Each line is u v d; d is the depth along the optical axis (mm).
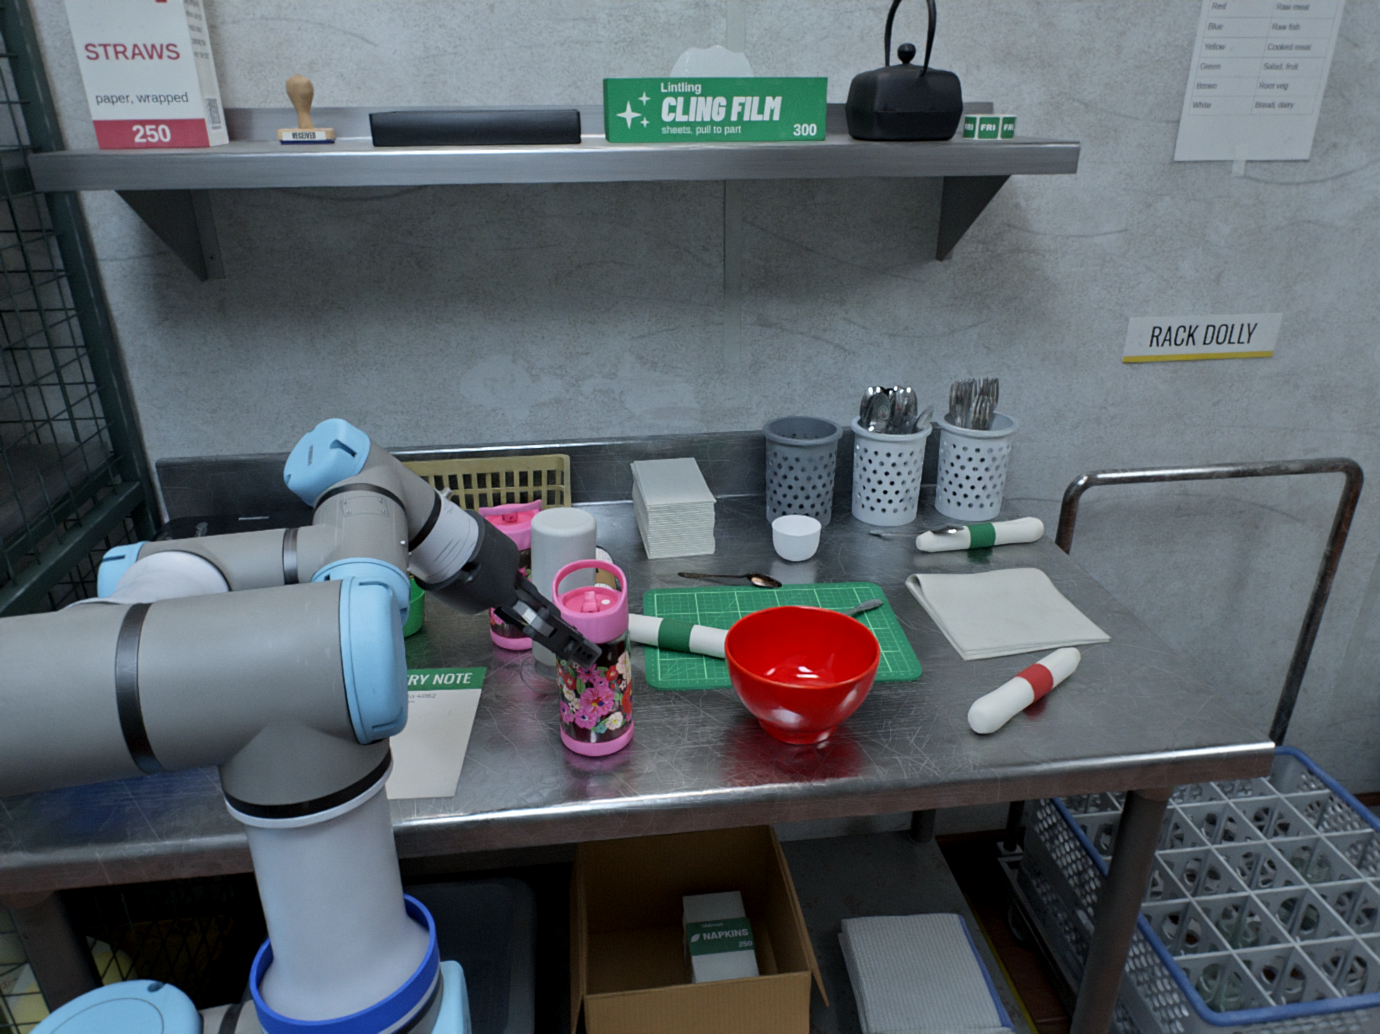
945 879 1649
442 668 1035
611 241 1331
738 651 946
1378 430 1617
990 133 1140
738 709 963
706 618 1125
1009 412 1517
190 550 576
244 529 1294
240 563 589
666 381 1425
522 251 1322
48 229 1206
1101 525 1626
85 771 385
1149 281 1455
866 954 1447
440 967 506
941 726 935
